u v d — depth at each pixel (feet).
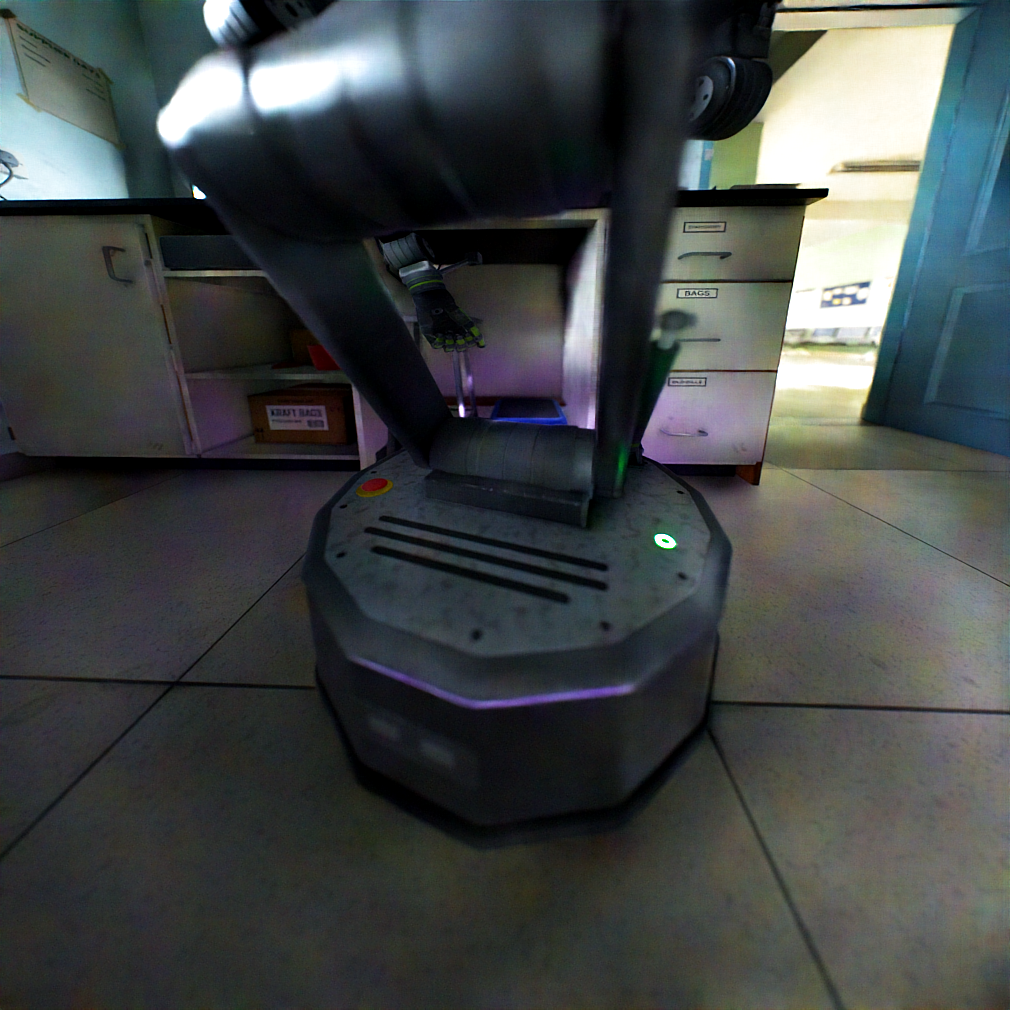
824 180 11.938
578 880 0.719
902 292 4.177
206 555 1.787
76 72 3.130
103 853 0.757
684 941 0.647
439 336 1.538
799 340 19.485
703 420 2.458
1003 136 3.243
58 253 2.355
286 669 1.175
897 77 7.188
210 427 2.800
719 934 0.654
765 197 2.087
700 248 2.207
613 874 0.727
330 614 0.754
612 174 0.435
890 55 6.625
